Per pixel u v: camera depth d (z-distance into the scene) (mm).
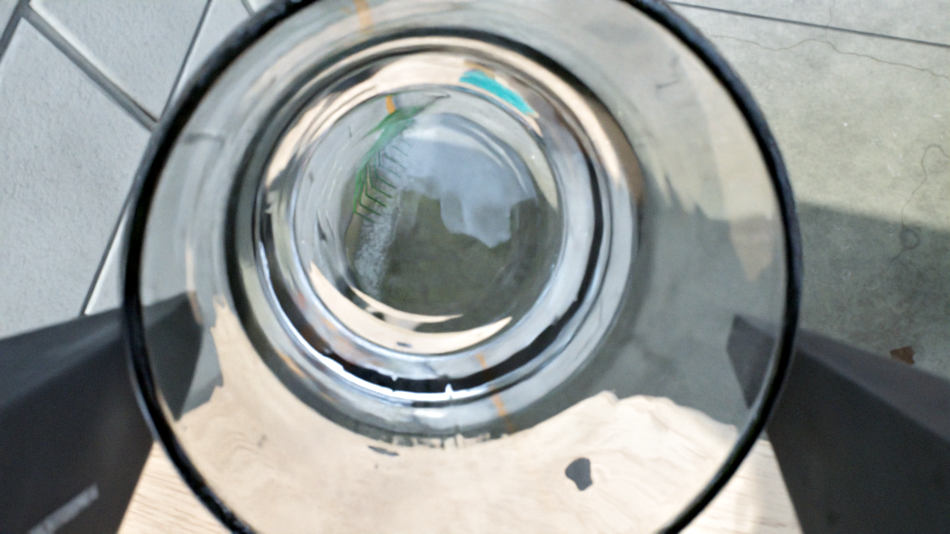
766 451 378
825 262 1262
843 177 1301
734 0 1420
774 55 1379
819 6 1399
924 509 63
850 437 74
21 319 629
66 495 69
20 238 608
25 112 583
